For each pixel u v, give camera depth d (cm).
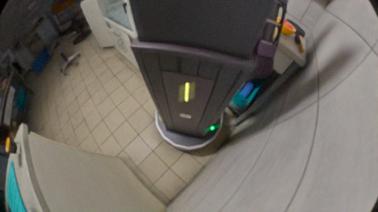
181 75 28.2
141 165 94.4
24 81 133.4
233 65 21.9
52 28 158.9
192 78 28.4
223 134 109.4
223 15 15.1
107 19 91.6
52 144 28.6
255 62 27.5
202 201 41.3
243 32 16.8
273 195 15.4
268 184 19.2
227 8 13.9
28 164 11.4
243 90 97.2
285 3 16.4
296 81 39.4
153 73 29.8
